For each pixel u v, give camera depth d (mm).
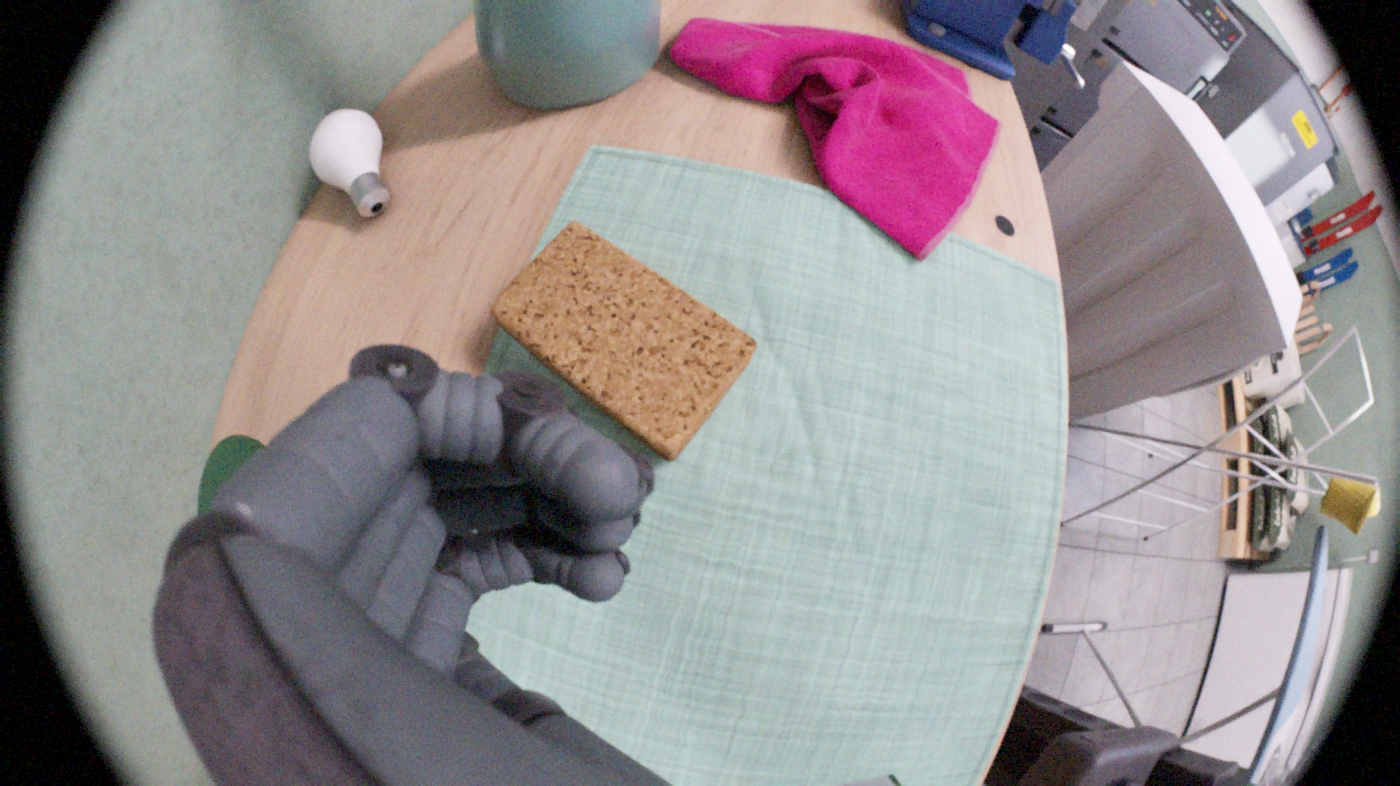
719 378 175
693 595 179
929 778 151
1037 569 185
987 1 251
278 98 159
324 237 222
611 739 157
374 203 210
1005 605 180
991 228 244
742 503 191
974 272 231
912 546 188
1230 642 721
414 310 210
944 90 260
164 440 132
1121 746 182
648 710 163
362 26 196
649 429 168
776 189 237
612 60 224
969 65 305
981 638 175
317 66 178
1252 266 304
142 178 73
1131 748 175
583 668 167
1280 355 305
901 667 171
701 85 264
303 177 219
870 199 232
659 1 218
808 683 169
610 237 223
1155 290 557
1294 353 745
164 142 79
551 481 55
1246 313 341
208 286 159
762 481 194
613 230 225
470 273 217
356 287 213
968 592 182
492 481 71
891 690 168
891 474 197
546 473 55
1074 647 916
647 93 259
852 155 243
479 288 214
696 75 261
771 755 158
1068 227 748
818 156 229
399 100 261
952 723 161
